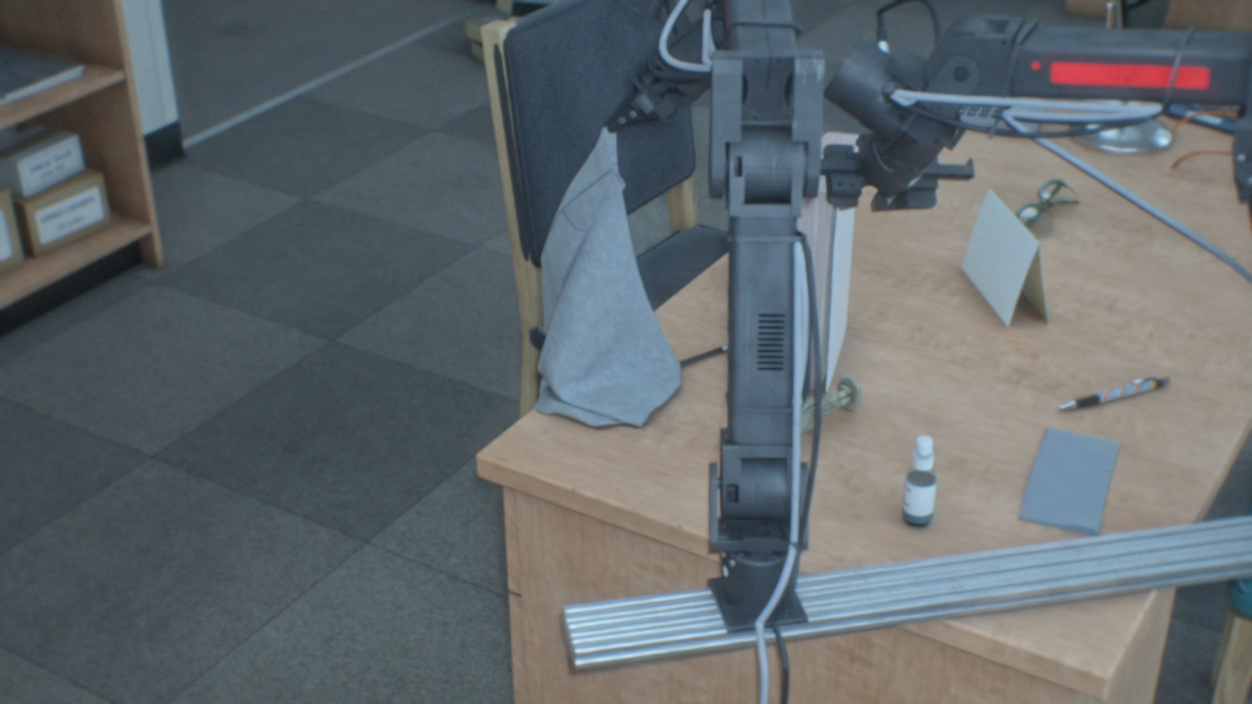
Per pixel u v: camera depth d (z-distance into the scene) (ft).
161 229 12.552
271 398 10.419
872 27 16.440
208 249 12.252
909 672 4.874
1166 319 6.146
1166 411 5.592
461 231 12.486
